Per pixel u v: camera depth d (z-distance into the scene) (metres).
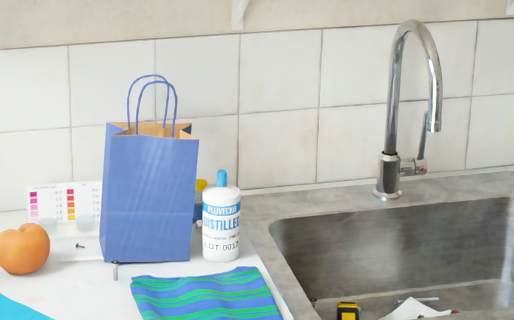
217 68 2.356
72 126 2.329
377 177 2.440
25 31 2.246
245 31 2.349
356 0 2.380
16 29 2.241
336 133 2.467
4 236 2.122
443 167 2.555
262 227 2.325
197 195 2.442
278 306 2.082
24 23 2.240
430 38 2.193
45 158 2.339
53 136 2.327
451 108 2.509
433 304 2.438
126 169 2.134
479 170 2.572
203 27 2.326
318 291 2.434
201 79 2.356
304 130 2.448
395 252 2.448
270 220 2.351
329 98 2.435
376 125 2.482
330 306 2.425
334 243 2.409
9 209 2.360
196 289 2.080
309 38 2.378
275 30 2.363
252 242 2.273
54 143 2.333
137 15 2.287
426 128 2.206
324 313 2.402
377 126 2.483
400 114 2.486
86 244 2.256
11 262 2.116
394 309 2.419
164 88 2.345
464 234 2.474
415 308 2.406
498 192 2.476
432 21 2.435
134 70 2.317
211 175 2.436
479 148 2.559
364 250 2.430
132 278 2.139
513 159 2.590
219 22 2.330
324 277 2.427
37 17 2.242
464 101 2.510
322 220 2.388
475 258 2.497
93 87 2.310
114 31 2.287
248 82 2.382
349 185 2.496
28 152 2.327
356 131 2.476
